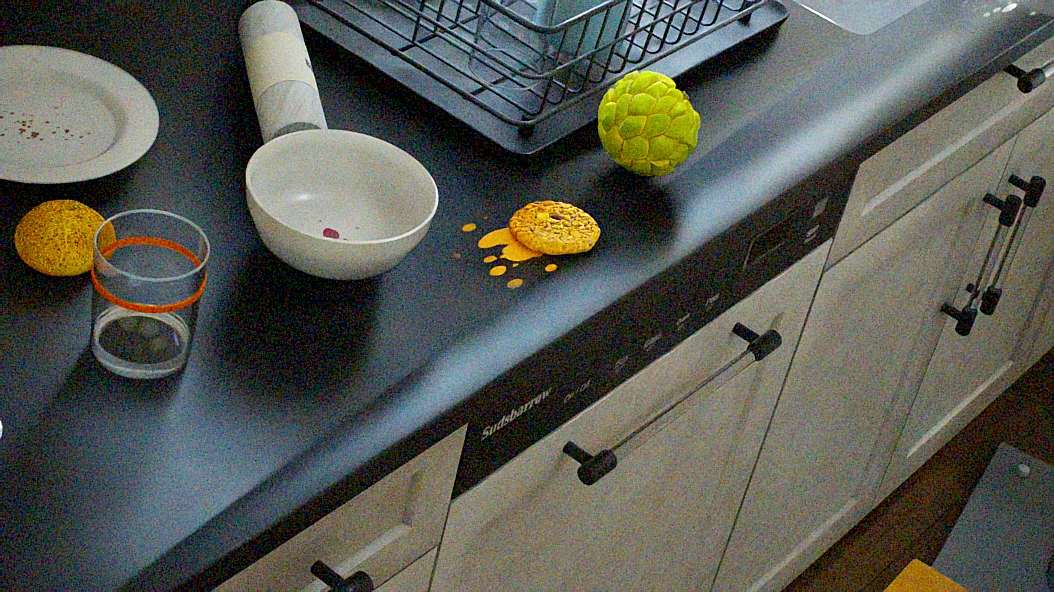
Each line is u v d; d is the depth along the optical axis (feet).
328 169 5.682
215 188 5.706
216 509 4.760
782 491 8.169
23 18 6.180
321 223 5.622
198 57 6.193
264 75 5.905
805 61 6.874
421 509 5.542
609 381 6.122
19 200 5.498
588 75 6.212
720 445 7.293
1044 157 8.717
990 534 9.849
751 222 6.134
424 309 5.473
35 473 4.733
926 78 6.949
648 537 7.195
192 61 6.170
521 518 6.198
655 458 6.840
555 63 6.002
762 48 6.884
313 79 5.949
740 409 7.263
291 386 5.138
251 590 5.067
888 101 6.779
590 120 6.236
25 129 5.712
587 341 5.633
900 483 9.518
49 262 5.233
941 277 8.366
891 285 7.908
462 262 5.661
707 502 7.508
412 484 5.464
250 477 4.863
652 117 5.969
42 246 5.233
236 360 5.173
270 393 5.103
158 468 4.826
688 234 5.969
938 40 7.175
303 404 5.095
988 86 7.540
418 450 5.158
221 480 4.836
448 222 5.791
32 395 4.931
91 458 4.807
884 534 9.773
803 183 6.310
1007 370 10.063
